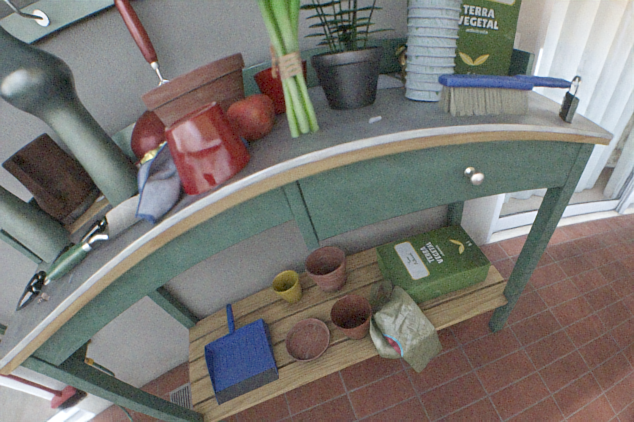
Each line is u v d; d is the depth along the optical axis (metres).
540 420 0.983
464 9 0.237
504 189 0.441
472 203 1.047
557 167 0.426
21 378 0.381
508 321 1.155
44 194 0.157
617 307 1.220
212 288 0.816
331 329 0.855
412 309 0.817
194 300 0.807
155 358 0.896
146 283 0.266
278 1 0.099
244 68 0.301
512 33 0.296
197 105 0.187
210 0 0.150
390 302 0.785
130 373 0.853
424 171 0.350
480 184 0.412
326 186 0.308
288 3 0.111
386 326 0.808
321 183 0.301
